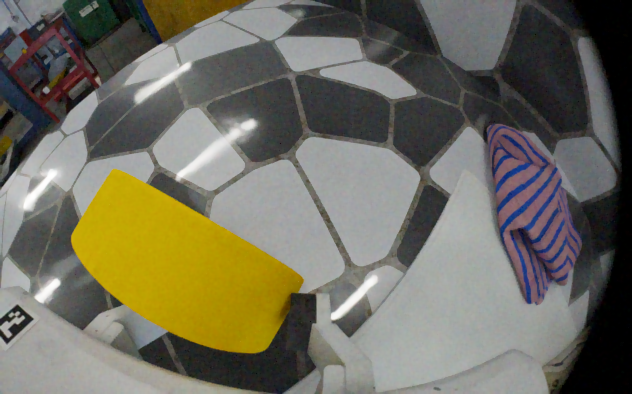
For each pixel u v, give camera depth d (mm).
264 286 69
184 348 137
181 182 206
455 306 102
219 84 264
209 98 255
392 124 188
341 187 171
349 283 137
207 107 248
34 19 2389
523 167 98
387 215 152
